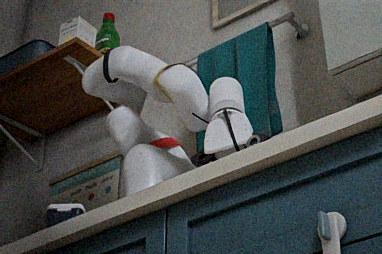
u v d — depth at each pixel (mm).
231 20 2032
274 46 1896
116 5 2430
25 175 2260
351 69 1548
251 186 1010
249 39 1825
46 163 2228
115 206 1115
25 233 2121
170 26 2202
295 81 1792
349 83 1594
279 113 1684
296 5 1922
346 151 944
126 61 1624
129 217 1113
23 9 2747
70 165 2156
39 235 1186
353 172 932
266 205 989
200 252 1017
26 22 2721
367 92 1632
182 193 1058
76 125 2235
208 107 1492
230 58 1837
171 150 1674
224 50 1859
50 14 2650
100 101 2156
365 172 921
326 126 951
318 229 902
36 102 2134
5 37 2609
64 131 2256
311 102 1729
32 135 2288
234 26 2029
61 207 1296
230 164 1018
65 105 2159
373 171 915
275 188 984
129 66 1631
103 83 1668
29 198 2191
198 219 1045
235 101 1434
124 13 2380
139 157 1529
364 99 1641
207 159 1323
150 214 1099
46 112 2183
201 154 1356
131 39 2287
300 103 1748
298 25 1833
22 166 2292
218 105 1422
